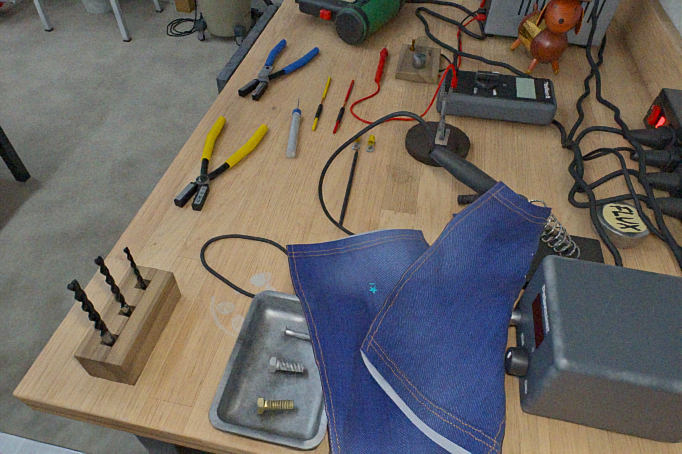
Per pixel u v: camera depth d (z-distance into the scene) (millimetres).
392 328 443
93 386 416
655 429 371
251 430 370
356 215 566
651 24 805
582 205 564
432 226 557
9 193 1846
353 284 484
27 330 1447
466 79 712
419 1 987
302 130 679
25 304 1509
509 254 478
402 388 408
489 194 445
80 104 2269
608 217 543
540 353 373
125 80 2424
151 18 2913
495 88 693
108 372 405
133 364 408
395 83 772
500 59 836
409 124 696
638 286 382
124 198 1845
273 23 908
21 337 1430
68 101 2283
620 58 851
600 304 369
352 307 449
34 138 2083
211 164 623
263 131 659
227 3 2522
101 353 394
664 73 735
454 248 496
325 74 785
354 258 516
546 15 725
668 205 529
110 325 413
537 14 792
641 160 570
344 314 439
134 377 413
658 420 360
